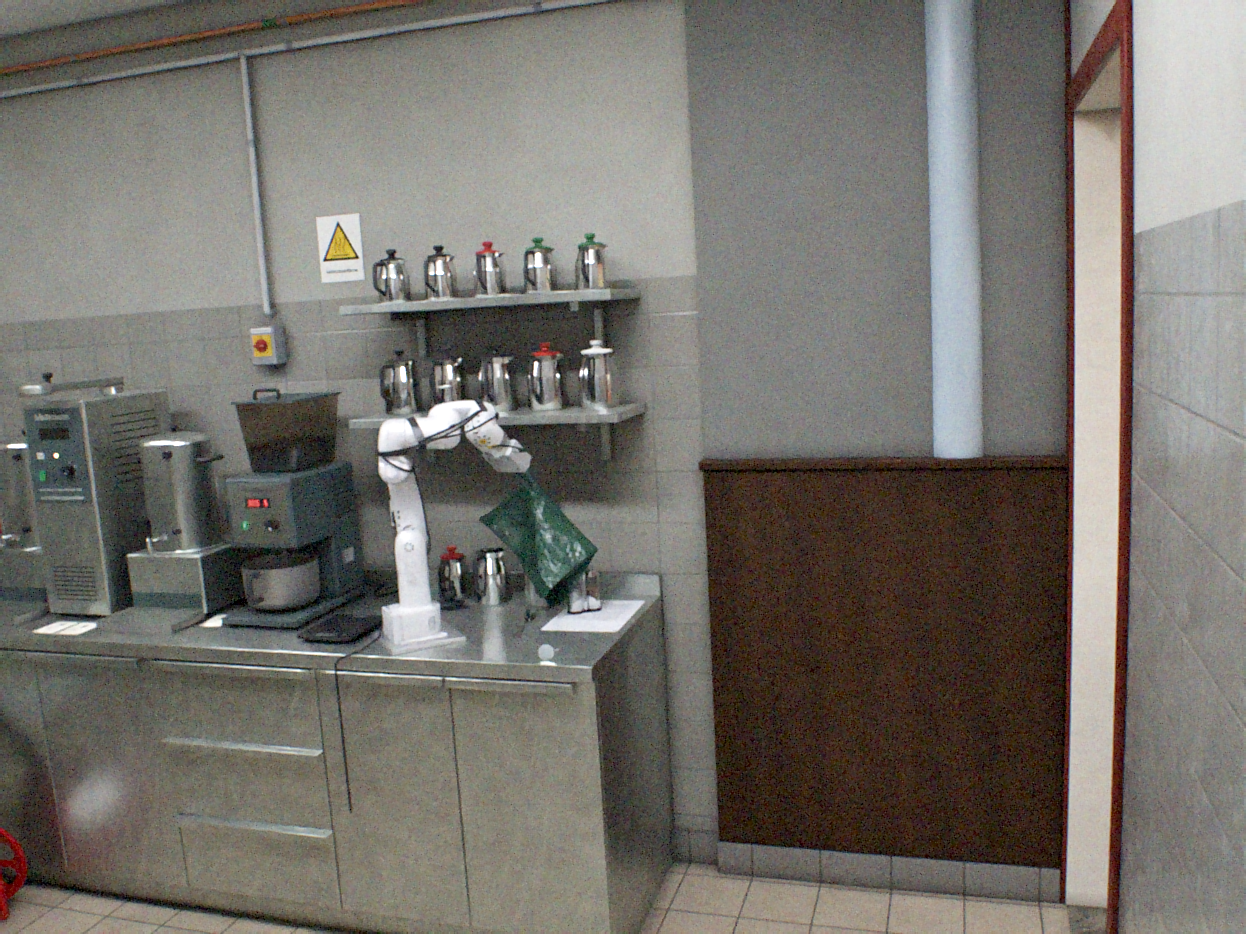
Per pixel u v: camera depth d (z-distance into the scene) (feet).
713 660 10.124
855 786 9.920
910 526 9.397
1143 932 5.559
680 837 10.657
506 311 10.336
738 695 10.108
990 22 8.672
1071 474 8.904
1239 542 3.718
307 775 9.353
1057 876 9.476
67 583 10.511
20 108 11.607
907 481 9.343
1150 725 5.436
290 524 9.789
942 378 9.155
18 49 11.495
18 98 11.594
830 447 9.613
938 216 8.962
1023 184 8.802
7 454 10.765
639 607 9.909
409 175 10.400
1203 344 4.232
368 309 9.766
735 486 9.794
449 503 10.842
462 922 9.134
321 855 9.453
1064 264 8.810
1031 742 9.389
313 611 10.000
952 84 8.720
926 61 8.859
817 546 9.664
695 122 9.494
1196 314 4.346
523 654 8.723
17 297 12.023
